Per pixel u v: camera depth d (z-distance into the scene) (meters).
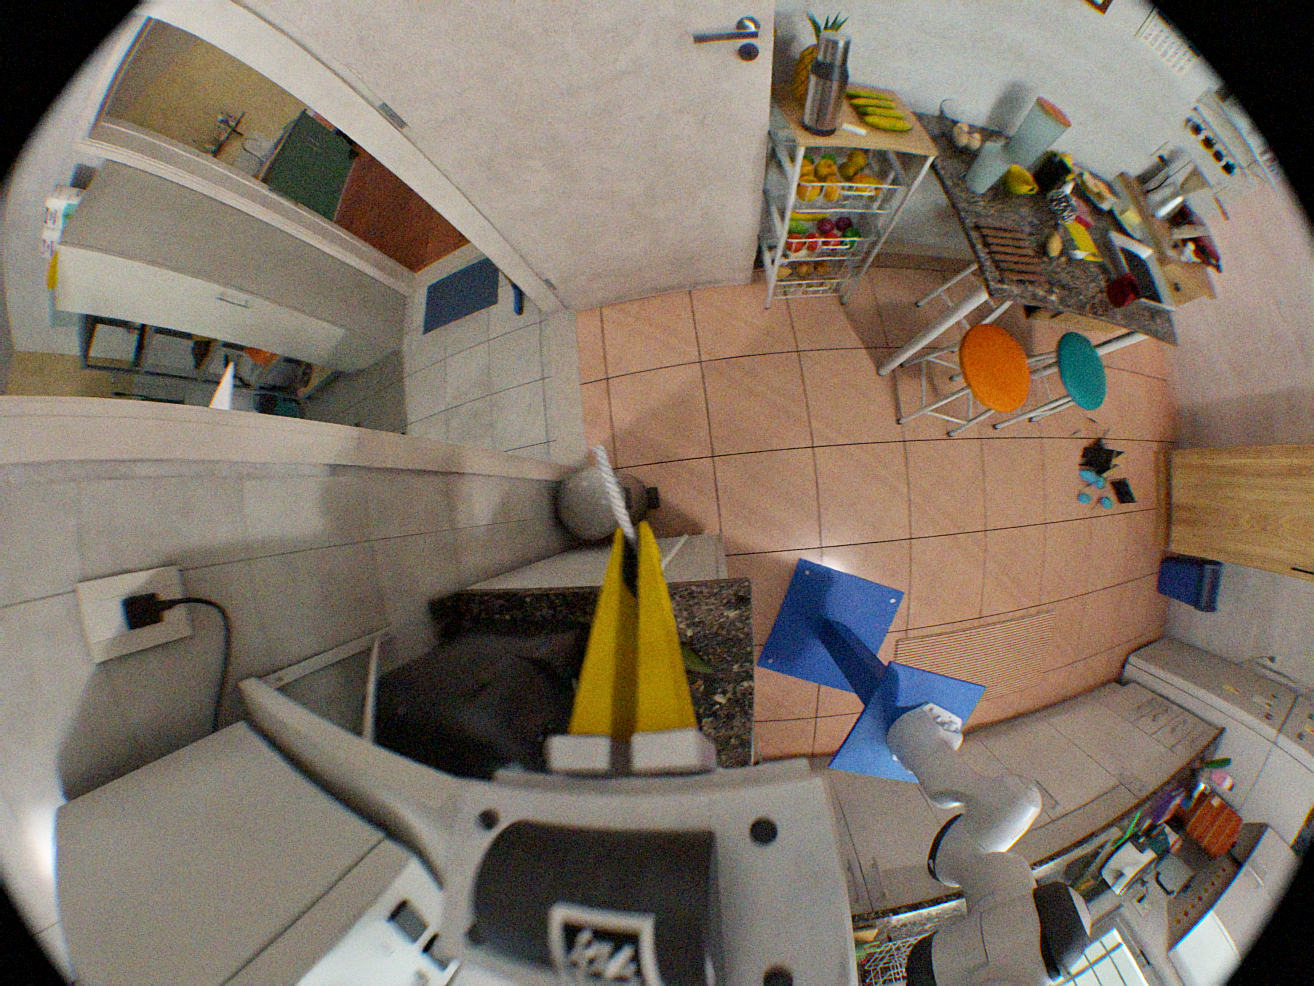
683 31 0.237
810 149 0.609
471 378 1.564
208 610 0.197
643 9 0.187
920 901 0.503
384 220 1.641
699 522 1.392
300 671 0.297
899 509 1.195
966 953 0.098
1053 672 1.024
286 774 0.147
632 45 0.270
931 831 0.732
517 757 0.288
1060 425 0.922
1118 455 0.735
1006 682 1.103
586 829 0.062
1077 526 0.942
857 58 0.263
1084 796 0.463
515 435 1.537
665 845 0.052
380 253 1.300
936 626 1.195
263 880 0.061
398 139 0.383
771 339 1.235
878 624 1.250
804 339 1.203
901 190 0.684
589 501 1.044
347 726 0.348
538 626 0.524
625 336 1.368
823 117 0.358
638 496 1.245
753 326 1.244
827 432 1.233
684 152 0.574
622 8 0.183
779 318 1.214
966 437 1.081
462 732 0.274
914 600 1.213
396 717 0.295
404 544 0.516
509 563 0.835
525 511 0.933
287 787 0.135
